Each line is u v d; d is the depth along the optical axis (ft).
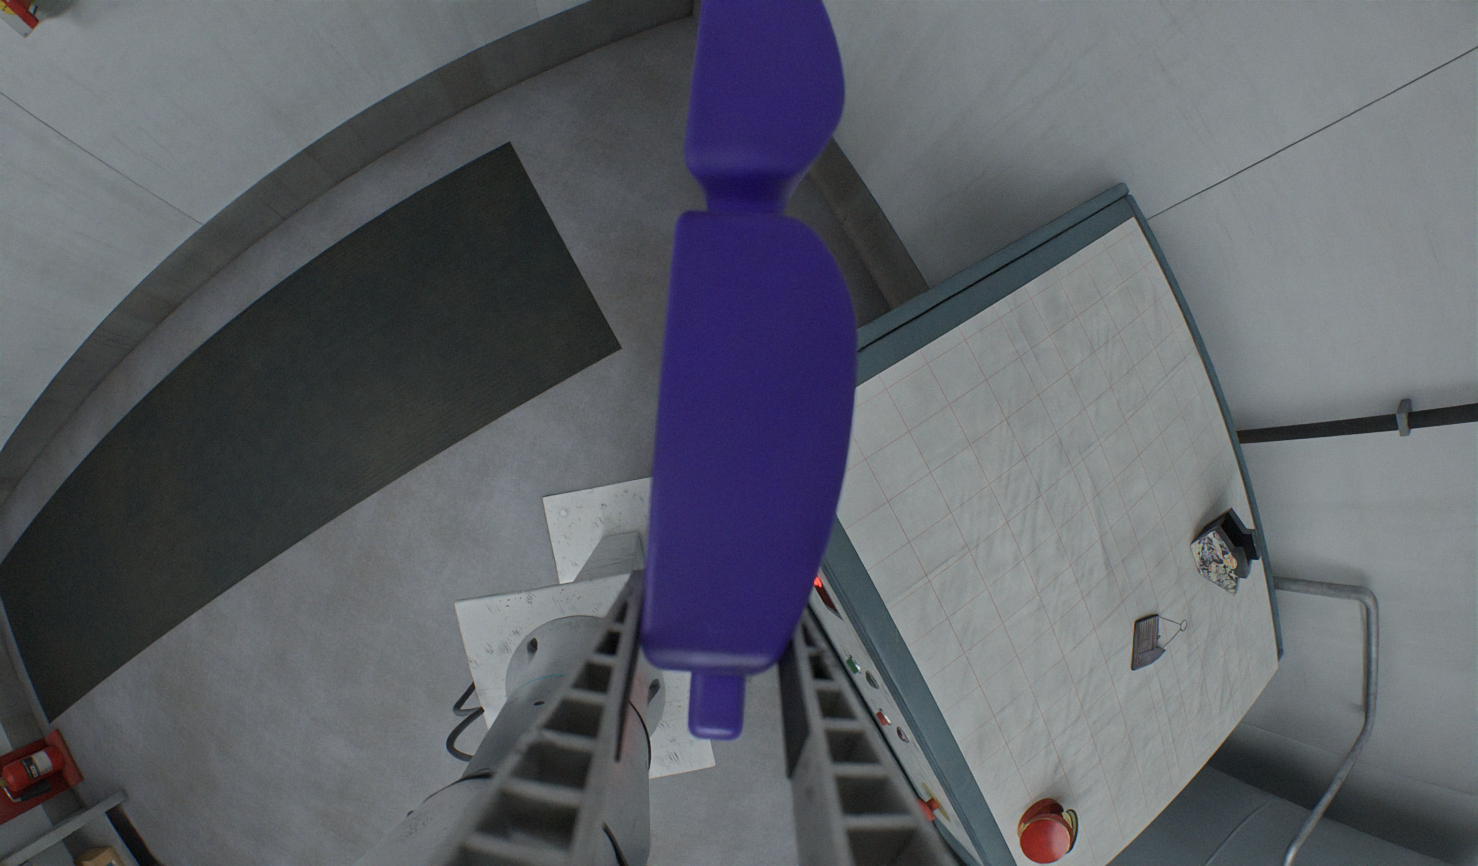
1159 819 2.534
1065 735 1.944
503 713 1.195
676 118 5.409
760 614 0.408
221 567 4.484
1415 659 1.268
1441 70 0.521
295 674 4.518
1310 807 2.076
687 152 0.499
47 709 3.730
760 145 0.496
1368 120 0.971
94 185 2.569
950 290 2.029
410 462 4.850
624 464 5.083
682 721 1.773
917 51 3.207
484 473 4.934
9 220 1.953
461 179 5.105
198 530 4.476
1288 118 1.337
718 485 0.429
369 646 4.659
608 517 4.990
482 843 0.212
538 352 5.065
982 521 1.965
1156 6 1.614
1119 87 2.082
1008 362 2.028
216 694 4.343
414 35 3.831
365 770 4.516
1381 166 1.008
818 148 0.497
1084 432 2.049
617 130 5.330
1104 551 2.023
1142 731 1.993
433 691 4.699
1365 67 0.860
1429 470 1.166
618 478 5.068
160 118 2.667
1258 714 2.648
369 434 4.821
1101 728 1.967
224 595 4.477
